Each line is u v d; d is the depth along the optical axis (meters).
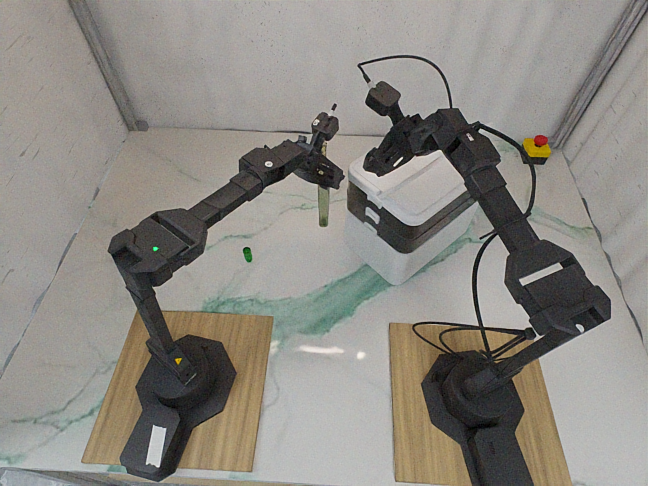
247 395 0.913
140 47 1.251
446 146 0.650
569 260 0.590
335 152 1.405
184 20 1.178
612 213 1.156
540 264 0.571
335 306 1.061
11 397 0.926
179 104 1.398
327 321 1.036
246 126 1.458
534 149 1.337
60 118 1.118
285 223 1.221
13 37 0.953
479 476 0.810
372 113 1.386
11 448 0.866
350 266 1.133
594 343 1.007
